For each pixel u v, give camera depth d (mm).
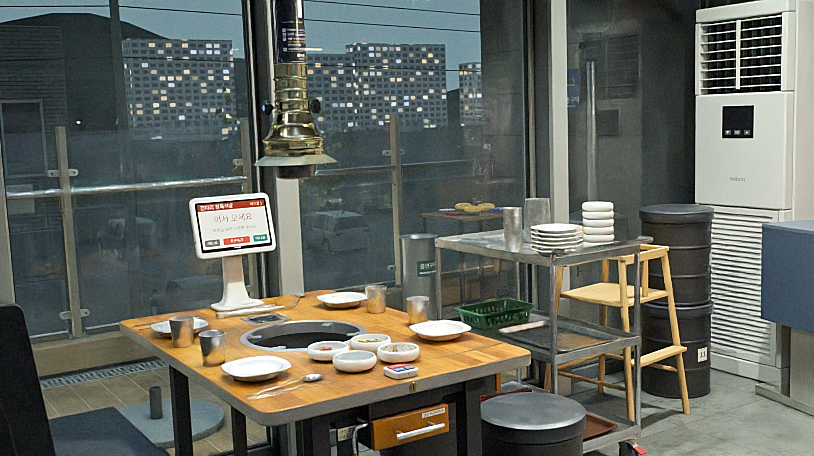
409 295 5624
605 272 4163
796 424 3792
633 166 5471
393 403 2208
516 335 3500
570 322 3672
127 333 2886
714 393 4239
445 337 2536
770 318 4081
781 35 4115
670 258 4108
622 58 5459
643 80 5337
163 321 2811
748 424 3813
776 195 4214
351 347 2466
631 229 5536
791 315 3955
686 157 5126
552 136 4090
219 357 2387
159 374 4907
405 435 2156
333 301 3135
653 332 4207
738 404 4071
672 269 4111
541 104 4132
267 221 3148
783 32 4100
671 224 4085
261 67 3362
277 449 3584
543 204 3554
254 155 3442
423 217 5889
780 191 4194
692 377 4165
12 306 1389
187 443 3040
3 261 2852
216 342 2374
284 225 3383
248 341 2692
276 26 2541
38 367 4852
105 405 4396
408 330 2704
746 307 4421
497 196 6622
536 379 4330
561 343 3355
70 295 5063
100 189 5066
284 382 2214
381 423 2167
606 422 3437
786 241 3950
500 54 6430
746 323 4430
